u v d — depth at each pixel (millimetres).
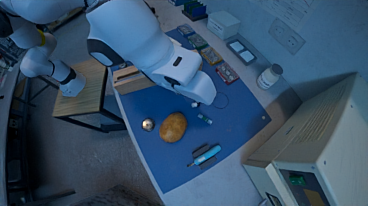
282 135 295
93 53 200
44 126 1375
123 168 1151
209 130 402
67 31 2399
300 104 411
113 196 789
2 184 383
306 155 144
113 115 792
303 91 395
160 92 468
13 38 234
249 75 480
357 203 70
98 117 1395
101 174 1122
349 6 134
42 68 411
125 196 872
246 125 398
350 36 164
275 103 423
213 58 511
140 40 163
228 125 404
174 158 373
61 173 1107
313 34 264
